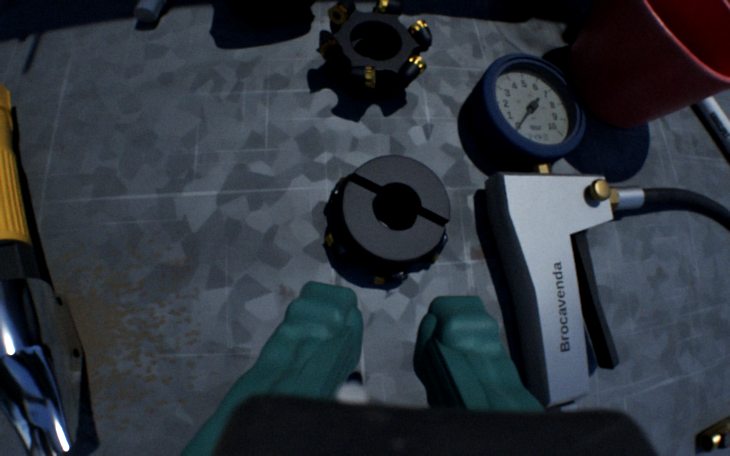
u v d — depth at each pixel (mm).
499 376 87
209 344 189
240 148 217
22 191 191
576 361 189
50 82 210
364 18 221
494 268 221
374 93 229
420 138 235
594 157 252
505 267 213
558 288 196
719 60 204
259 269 202
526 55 225
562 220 205
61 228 190
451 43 257
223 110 222
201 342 189
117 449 167
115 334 182
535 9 280
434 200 191
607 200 213
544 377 186
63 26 221
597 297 204
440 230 194
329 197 205
